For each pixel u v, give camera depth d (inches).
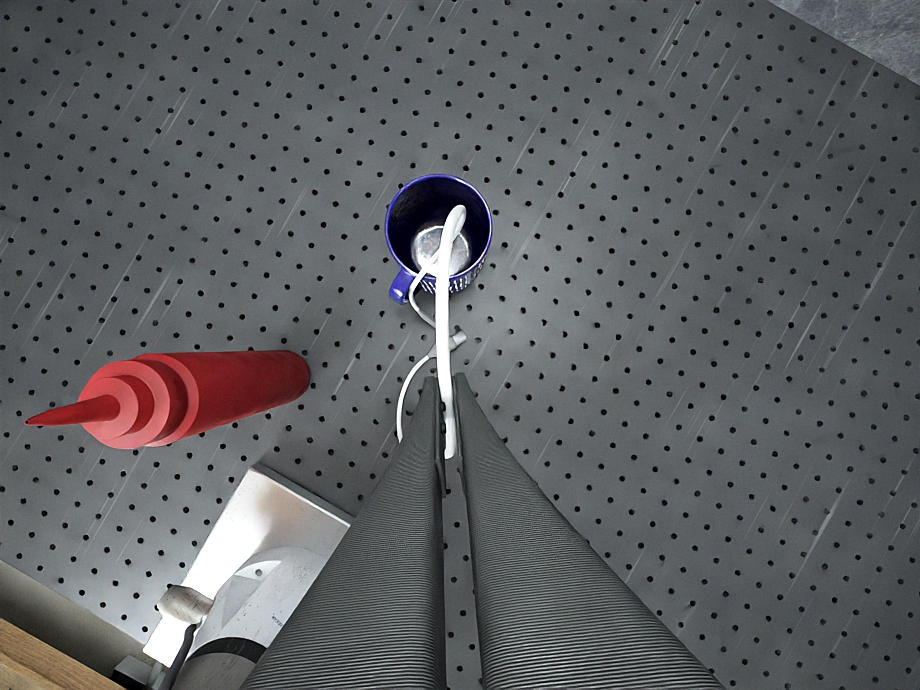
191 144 13.88
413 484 2.98
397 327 13.76
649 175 13.87
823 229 13.84
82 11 13.96
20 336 13.75
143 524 13.63
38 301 13.77
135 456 13.67
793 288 13.80
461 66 13.93
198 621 10.87
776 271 13.81
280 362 11.77
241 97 13.91
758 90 14.04
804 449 13.69
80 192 13.84
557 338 13.76
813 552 13.63
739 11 13.98
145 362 7.21
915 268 13.81
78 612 43.38
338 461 13.67
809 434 13.70
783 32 13.96
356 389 13.72
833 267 13.81
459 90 13.92
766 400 13.72
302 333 13.76
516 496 2.77
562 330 13.76
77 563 13.60
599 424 13.70
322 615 2.15
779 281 13.80
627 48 13.95
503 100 13.91
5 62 13.93
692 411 13.71
